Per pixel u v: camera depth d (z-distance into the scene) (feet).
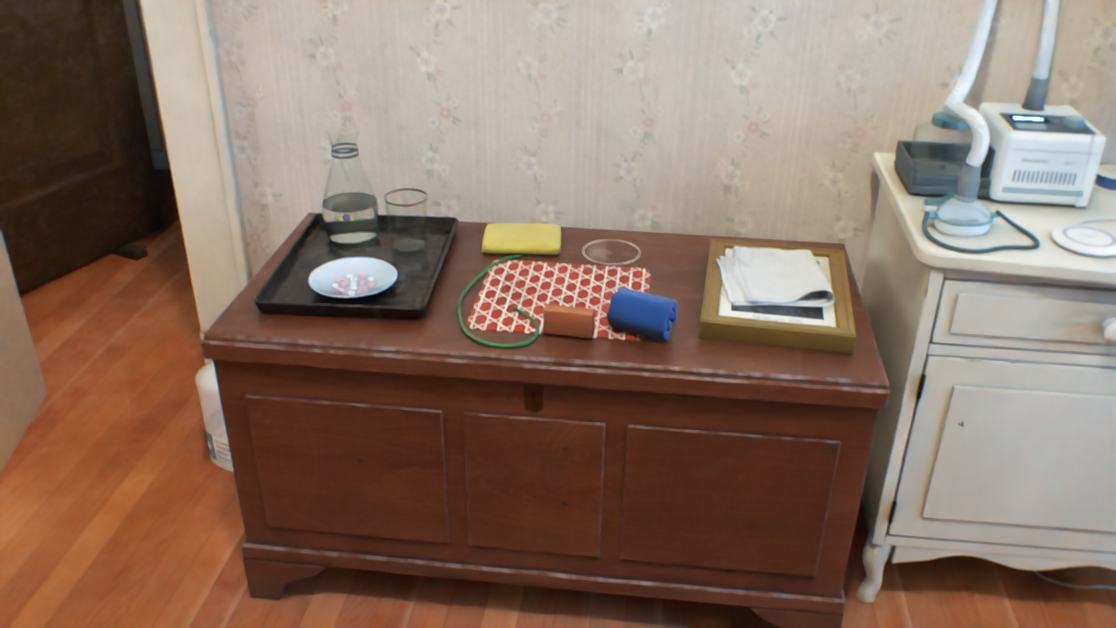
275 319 4.651
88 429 6.653
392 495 4.855
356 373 4.547
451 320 4.657
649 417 4.467
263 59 5.676
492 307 4.760
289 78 5.712
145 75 9.135
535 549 4.911
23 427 6.569
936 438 4.746
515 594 5.365
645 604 5.309
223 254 6.271
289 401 4.653
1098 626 5.177
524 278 5.032
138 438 6.570
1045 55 4.743
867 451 4.413
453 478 4.777
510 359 4.387
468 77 5.582
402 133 5.792
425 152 5.833
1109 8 4.989
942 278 4.346
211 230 6.197
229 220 6.123
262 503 5.009
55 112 8.159
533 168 5.799
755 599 4.882
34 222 8.223
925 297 4.401
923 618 5.228
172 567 5.513
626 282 5.003
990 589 5.416
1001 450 4.719
